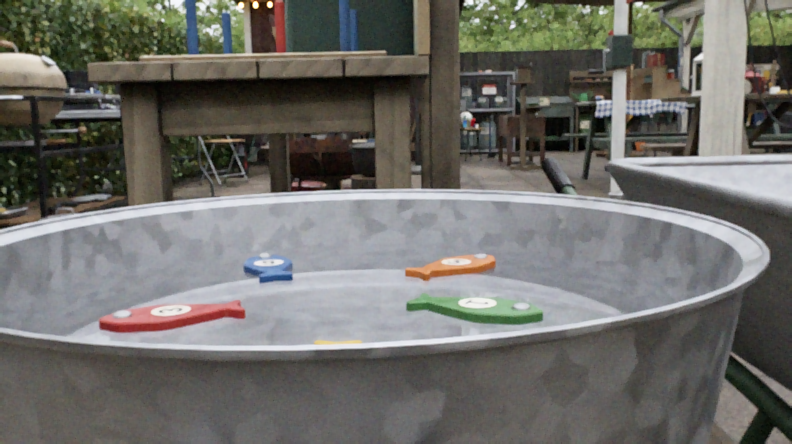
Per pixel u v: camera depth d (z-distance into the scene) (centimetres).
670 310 29.9
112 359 27.9
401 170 110.7
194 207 72.1
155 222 68.8
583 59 1254.1
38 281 56.8
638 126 1217.8
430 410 27.8
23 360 30.0
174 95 111.1
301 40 167.4
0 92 338.8
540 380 28.9
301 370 26.9
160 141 111.5
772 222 62.9
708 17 224.8
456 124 109.5
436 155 110.3
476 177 768.2
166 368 27.4
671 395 33.6
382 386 27.3
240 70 105.0
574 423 30.3
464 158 1094.2
